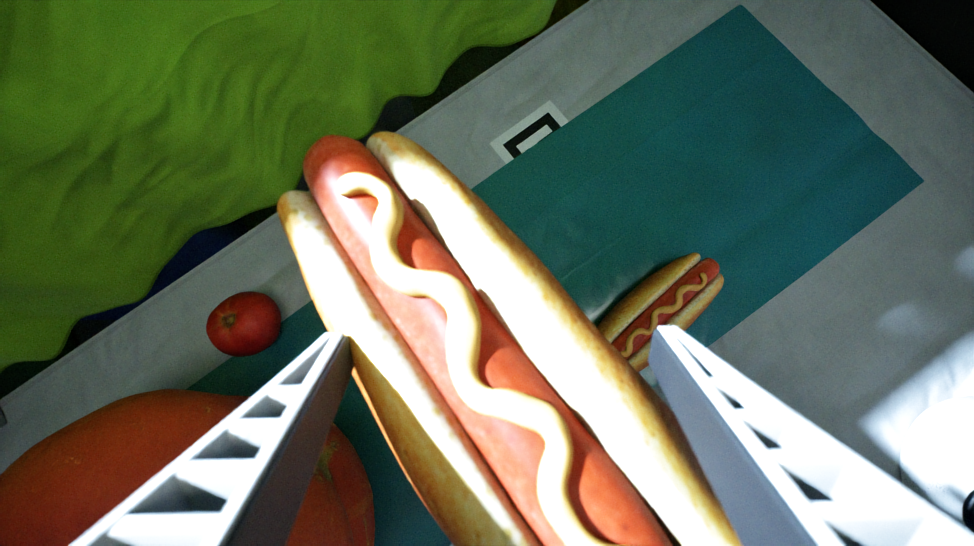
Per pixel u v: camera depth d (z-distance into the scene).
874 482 0.056
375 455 0.414
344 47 0.380
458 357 0.083
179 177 0.378
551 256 0.443
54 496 0.230
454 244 0.098
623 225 0.444
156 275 0.465
